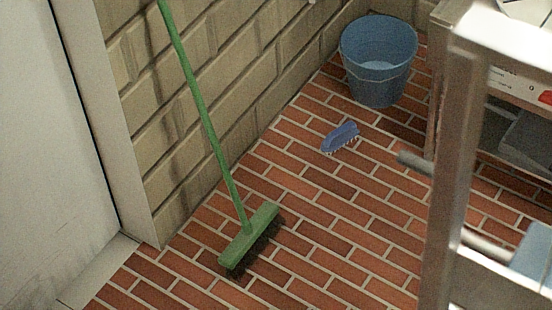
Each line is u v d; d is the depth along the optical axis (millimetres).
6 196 2489
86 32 2344
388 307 2906
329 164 3283
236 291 2952
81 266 2960
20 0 2233
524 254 1551
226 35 2851
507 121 3122
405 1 3639
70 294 2954
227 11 2797
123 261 3031
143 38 2470
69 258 2880
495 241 3062
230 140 3169
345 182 3229
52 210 2698
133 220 3009
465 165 1337
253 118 3256
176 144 2855
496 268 1523
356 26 3423
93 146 2746
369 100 3416
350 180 3235
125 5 2342
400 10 3689
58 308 2922
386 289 2948
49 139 2549
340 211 3149
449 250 1491
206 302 2927
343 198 3184
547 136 3071
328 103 3474
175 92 2725
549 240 1569
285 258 3029
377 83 3315
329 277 2980
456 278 1602
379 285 2958
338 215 3138
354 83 3382
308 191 3206
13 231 2578
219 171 3192
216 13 2746
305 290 2950
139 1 2387
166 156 2832
